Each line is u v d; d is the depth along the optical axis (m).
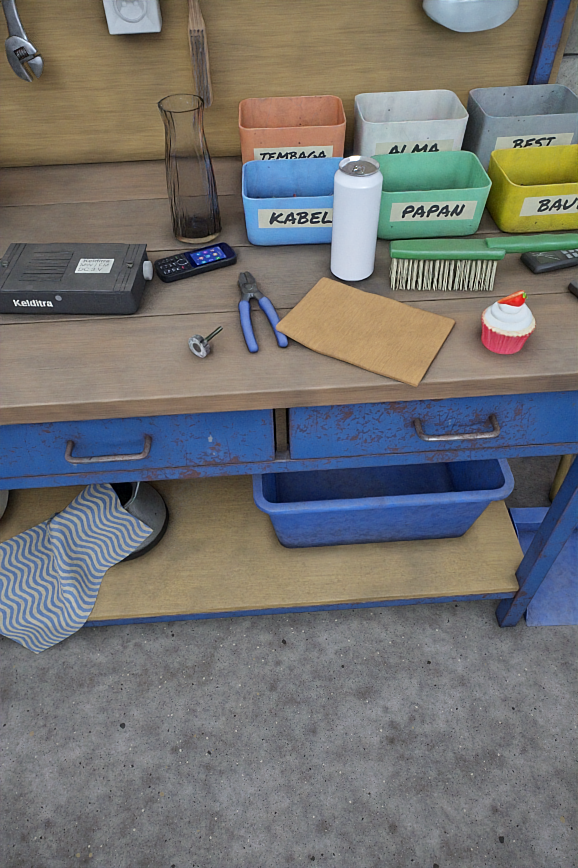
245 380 0.807
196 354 0.839
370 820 1.215
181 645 1.454
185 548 1.409
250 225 0.984
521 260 0.973
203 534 1.432
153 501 1.402
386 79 1.138
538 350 0.833
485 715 1.338
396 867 1.164
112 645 1.458
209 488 1.518
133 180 1.171
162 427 0.878
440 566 1.365
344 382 0.801
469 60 1.123
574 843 1.183
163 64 1.097
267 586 1.342
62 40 1.060
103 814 1.231
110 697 1.380
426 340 0.845
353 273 0.924
